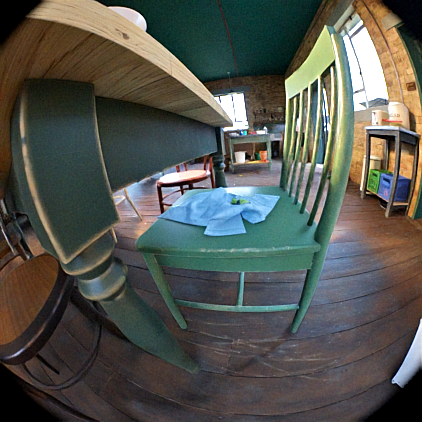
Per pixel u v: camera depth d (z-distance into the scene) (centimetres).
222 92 533.1
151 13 114.9
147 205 198.8
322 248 24.5
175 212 47.0
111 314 12.9
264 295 60.8
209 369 32.9
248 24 175.0
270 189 57.1
